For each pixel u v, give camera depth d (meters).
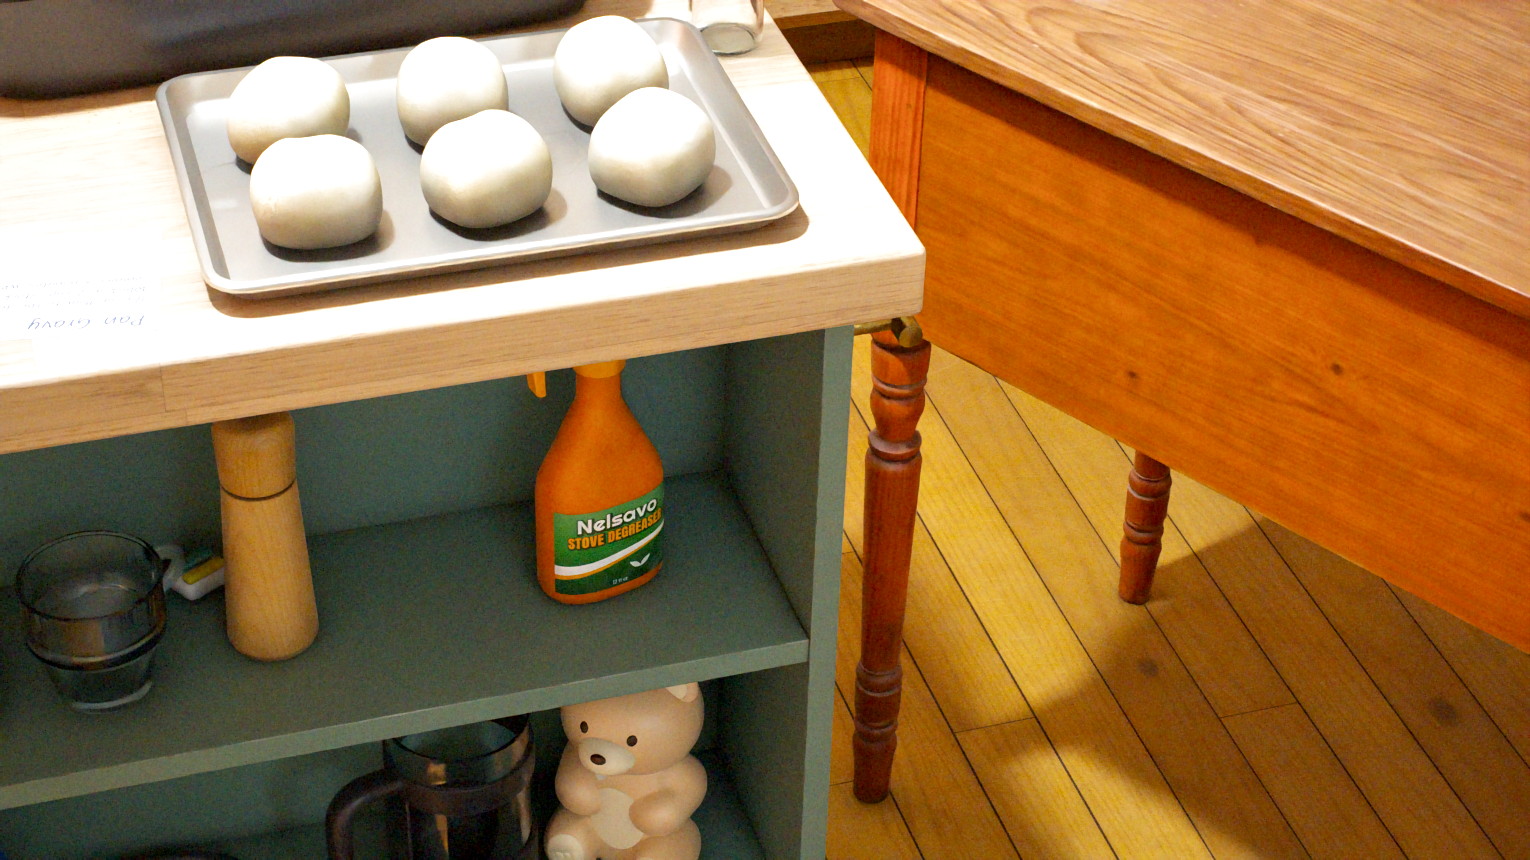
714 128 1.610
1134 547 2.670
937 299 2.115
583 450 1.657
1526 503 1.800
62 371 1.397
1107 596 2.722
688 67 1.666
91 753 1.598
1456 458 1.825
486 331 1.455
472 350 1.459
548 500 1.673
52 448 1.674
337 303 1.453
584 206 1.535
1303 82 1.927
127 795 1.848
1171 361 1.970
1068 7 2.012
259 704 1.636
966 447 2.920
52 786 1.585
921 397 2.219
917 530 2.802
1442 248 1.752
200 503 1.729
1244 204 1.861
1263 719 2.579
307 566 1.653
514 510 1.795
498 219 1.502
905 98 2.044
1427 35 1.988
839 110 3.506
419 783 1.759
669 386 1.786
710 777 1.958
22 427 1.404
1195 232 1.902
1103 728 2.564
